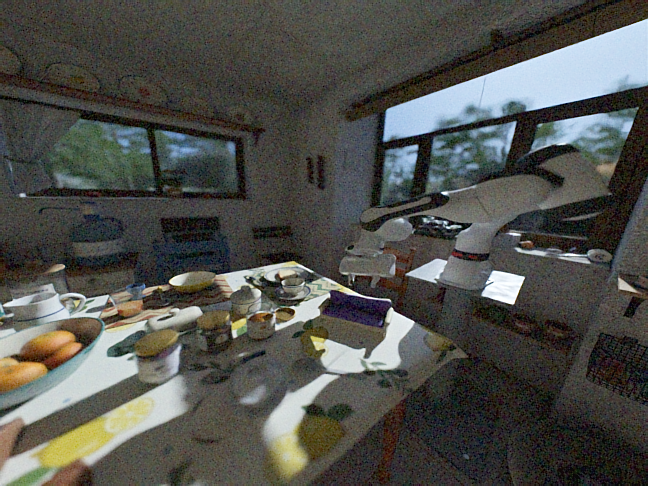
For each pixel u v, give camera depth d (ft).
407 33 3.755
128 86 4.863
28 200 4.466
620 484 2.340
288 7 3.275
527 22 2.909
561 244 3.861
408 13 3.346
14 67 3.925
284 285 2.573
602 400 2.696
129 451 1.050
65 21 3.687
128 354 1.671
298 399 1.339
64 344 1.563
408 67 3.983
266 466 1.006
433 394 3.312
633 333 2.440
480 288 2.473
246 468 0.997
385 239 2.396
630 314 2.398
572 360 3.160
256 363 1.314
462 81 3.594
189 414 1.232
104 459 1.016
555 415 3.068
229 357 1.667
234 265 7.390
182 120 5.621
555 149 1.481
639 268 2.347
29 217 4.526
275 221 7.902
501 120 4.254
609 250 3.455
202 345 1.654
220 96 5.985
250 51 4.311
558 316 3.459
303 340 1.884
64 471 0.919
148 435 1.121
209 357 1.662
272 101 6.652
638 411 2.489
